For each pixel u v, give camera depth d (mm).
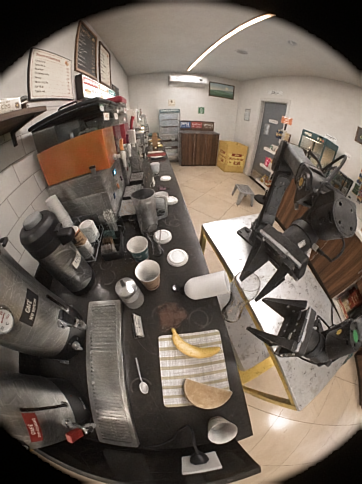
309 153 276
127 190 903
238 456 85
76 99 531
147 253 558
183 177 3215
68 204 578
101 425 178
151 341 396
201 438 187
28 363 221
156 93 2369
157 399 279
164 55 1034
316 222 171
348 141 750
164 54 996
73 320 258
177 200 875
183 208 828
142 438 180
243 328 920
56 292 475
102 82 786
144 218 627
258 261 269
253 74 1450
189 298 492
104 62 616
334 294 1135
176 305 475
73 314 362
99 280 526
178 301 485
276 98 1534
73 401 186
